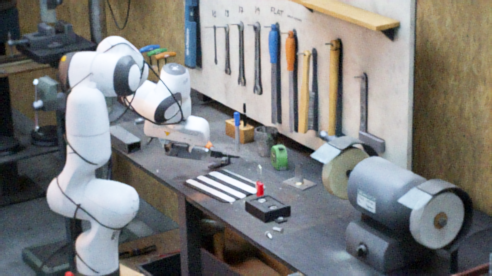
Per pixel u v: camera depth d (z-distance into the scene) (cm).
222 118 433.0
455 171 360.1
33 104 428.3
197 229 384.6
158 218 550.4
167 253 471.1
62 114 442.3
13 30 567.7
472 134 350.0
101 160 310.5
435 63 357.7
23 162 642.3
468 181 355.9
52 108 431.1
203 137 365.2
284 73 392.8
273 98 397.4
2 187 596.2
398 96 343.0
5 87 581.9
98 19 499.7
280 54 392.5
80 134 306.8
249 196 365.9
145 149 405.5
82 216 315.9
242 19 408.7
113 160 522.9
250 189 369.8
